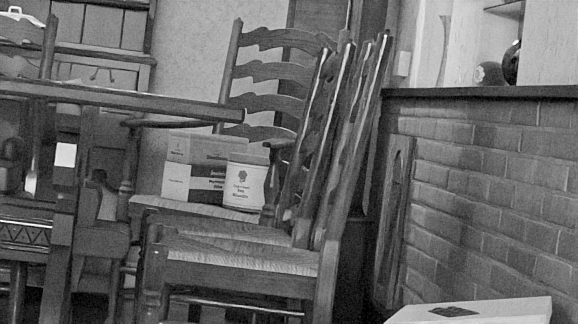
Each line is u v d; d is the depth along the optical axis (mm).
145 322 2584
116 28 4684
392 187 4340
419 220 3975
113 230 2811
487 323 2289
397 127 4483
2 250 2779
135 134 3871
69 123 2516
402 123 4407
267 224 3649
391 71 4842
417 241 3962
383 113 4794
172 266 2590
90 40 4675
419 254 3925
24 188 3538
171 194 3903
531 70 3085
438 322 2311
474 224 3355
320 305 2608
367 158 4549
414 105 4252
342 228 2612
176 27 4742
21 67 3582
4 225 2780
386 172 4464
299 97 4499
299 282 2609
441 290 3592
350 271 4444
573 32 2805
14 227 2780
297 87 4505
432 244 3769
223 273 2598
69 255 2760
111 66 4274
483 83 3542
